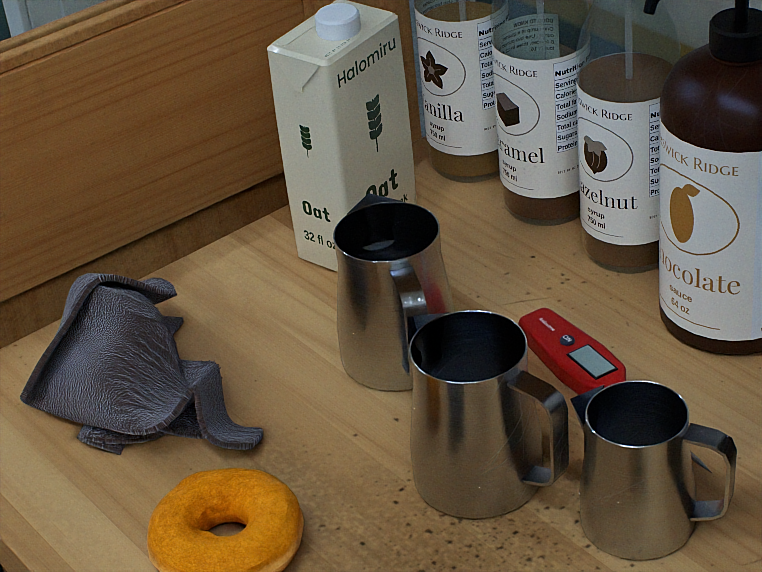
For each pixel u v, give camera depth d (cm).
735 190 114.1
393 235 124.8
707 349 122.8
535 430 111.1
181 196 152.7
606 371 120.0
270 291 134.9
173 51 145.3
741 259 117.4
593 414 106.9
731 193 114.4
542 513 111.8
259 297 134.4
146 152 148.2
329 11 126.9
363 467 117.1
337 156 128.3
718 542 108.2
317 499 114.9
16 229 143.6
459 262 135.7
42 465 120.5
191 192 153.2
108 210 148.5
